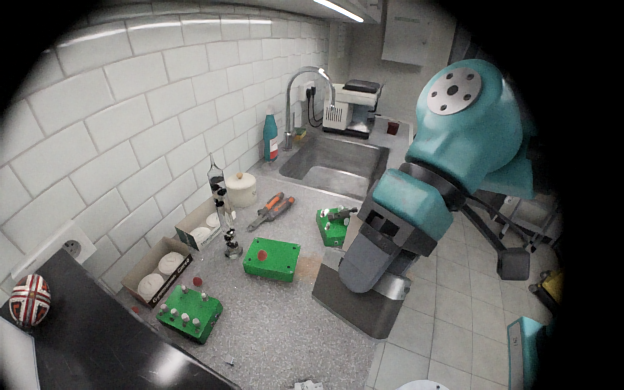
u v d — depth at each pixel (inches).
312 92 43.04
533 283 53.85
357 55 64.60
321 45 42.56
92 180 15.20
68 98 11.27
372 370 45.29
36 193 11.67
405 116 70.86
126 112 15.55
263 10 23.43
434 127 6.08
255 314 18.84
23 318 6.29
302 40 34.94
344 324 17.72
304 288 20.29
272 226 26.06
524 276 5.00
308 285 20.47
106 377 6.07
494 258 62.48
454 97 5.45
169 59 16.63
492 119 4.71
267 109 31.06
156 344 6.87
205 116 23.41
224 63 22.38
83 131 13.18
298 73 29.20
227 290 20.59
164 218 23.61
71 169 13.43
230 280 21.33
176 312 17.07
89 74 11.73
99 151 14.90
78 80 11.29
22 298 6.36
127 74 14.16
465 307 52.46
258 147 35.70
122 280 19.02
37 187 11.62
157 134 19.04
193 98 20.93
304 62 38.76
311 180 44.58
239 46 23.09
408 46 51.35
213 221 26.57
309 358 16.11
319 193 30.02
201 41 18.48
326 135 43.88
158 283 20.53
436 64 53.97
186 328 16.73
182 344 17.26
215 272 22.06
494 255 63.33
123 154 16.82
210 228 26.39
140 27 13.01
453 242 68.63
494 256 63.04
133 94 15.39
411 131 63.17
